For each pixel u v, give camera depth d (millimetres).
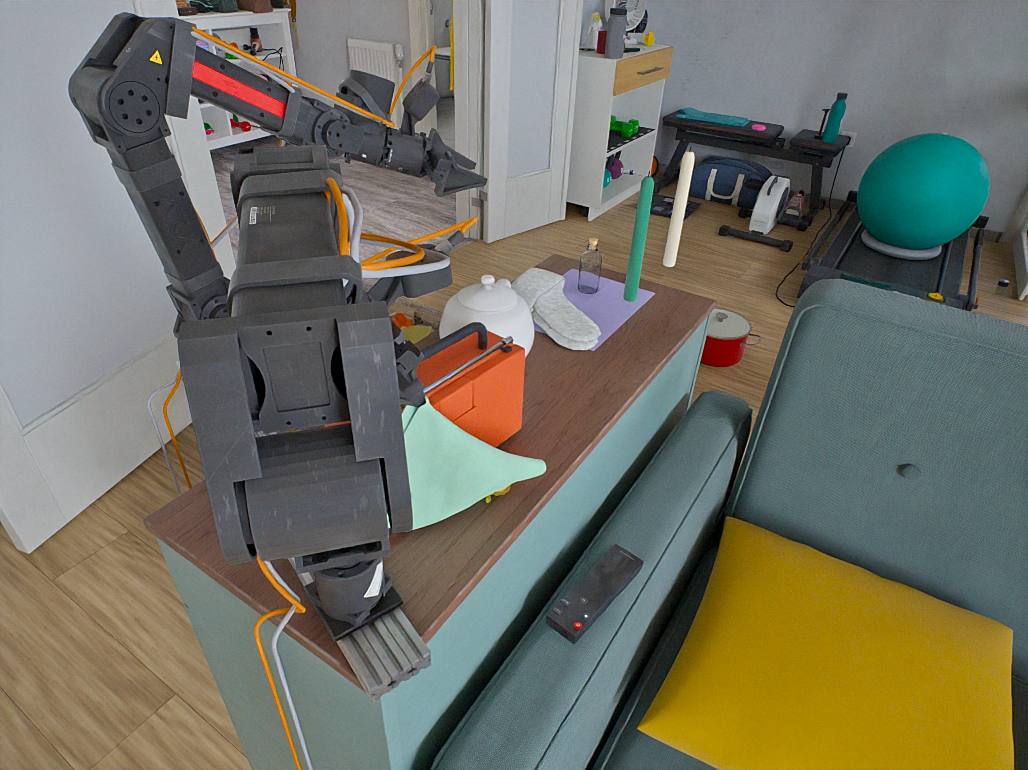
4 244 1393
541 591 894
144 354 1798
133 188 699
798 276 3088
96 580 1544
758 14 3659
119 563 1587
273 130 816
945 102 3380
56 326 1547
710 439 1111
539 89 3077
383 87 873
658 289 1222
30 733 1250
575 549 968
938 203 2841
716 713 782
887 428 955
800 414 1025
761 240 3373
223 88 719
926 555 996
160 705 1303
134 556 1606
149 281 1777
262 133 4416
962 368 875
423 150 927
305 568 549
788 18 3589
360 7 4099
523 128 3117
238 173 413
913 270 2997
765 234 3520
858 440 988
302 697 709
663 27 3966
